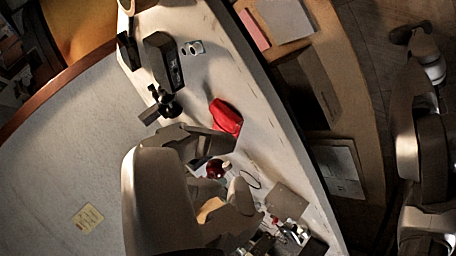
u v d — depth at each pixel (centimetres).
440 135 14.8
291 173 33.0
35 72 63.2
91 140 72.6
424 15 42.1
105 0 79.6
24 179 51.1
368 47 69.7
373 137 75.2
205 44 26.9
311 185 30.9
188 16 25.3
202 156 17.1
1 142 44.3
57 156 62.7
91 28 79.3
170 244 7.0
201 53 27.5
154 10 30.2
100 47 74.2
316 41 69.5
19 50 156.4
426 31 42.1
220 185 20.1
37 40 59.6
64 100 65.8
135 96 84.9
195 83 37.0
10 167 46.9
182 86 40.0
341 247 39.6
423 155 16.3
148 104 82.5
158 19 31.3
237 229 10.8
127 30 41.9
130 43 44.6
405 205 19.7
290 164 31.4
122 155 80.3
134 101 84.6
